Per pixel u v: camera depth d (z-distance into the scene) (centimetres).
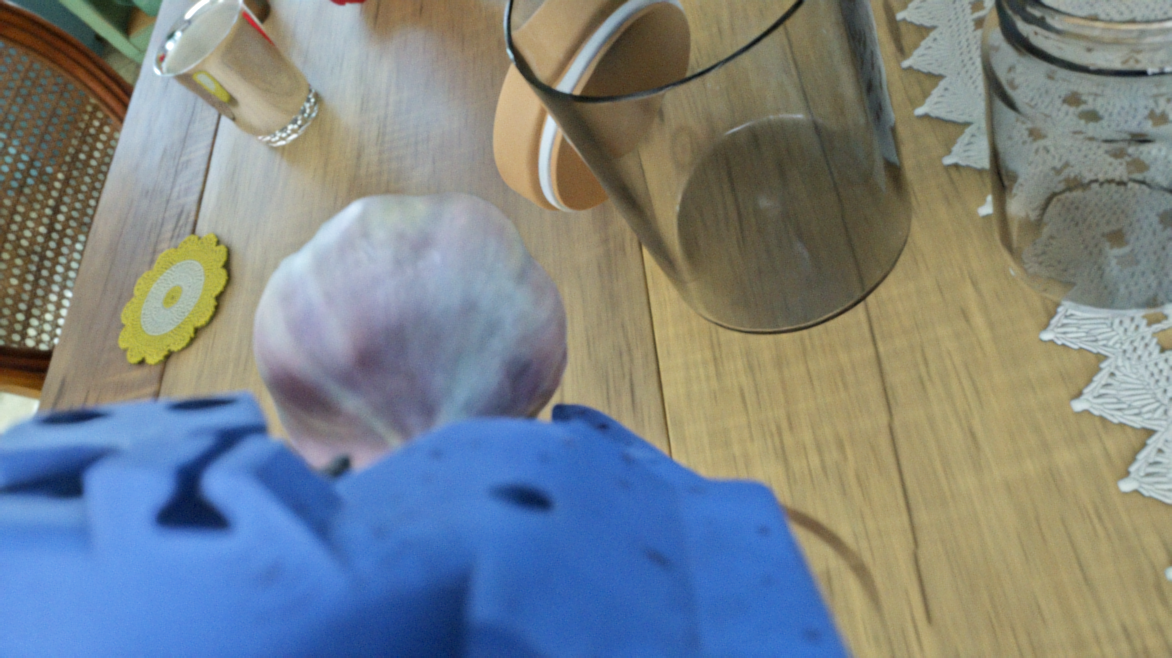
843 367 31.8
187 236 56.6
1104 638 24.3
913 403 30.0
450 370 12.9
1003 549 26.5
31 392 74.7
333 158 53.3
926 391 30.0
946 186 33.4
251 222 54.0
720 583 6.0
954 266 31.7
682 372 34.7
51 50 90.0
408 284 12.6
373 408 12.9
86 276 60.1
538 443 6.6
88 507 5.1
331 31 61.1
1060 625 24.9
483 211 13.7
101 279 59.0
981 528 27.1
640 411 34.8
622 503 6.5
